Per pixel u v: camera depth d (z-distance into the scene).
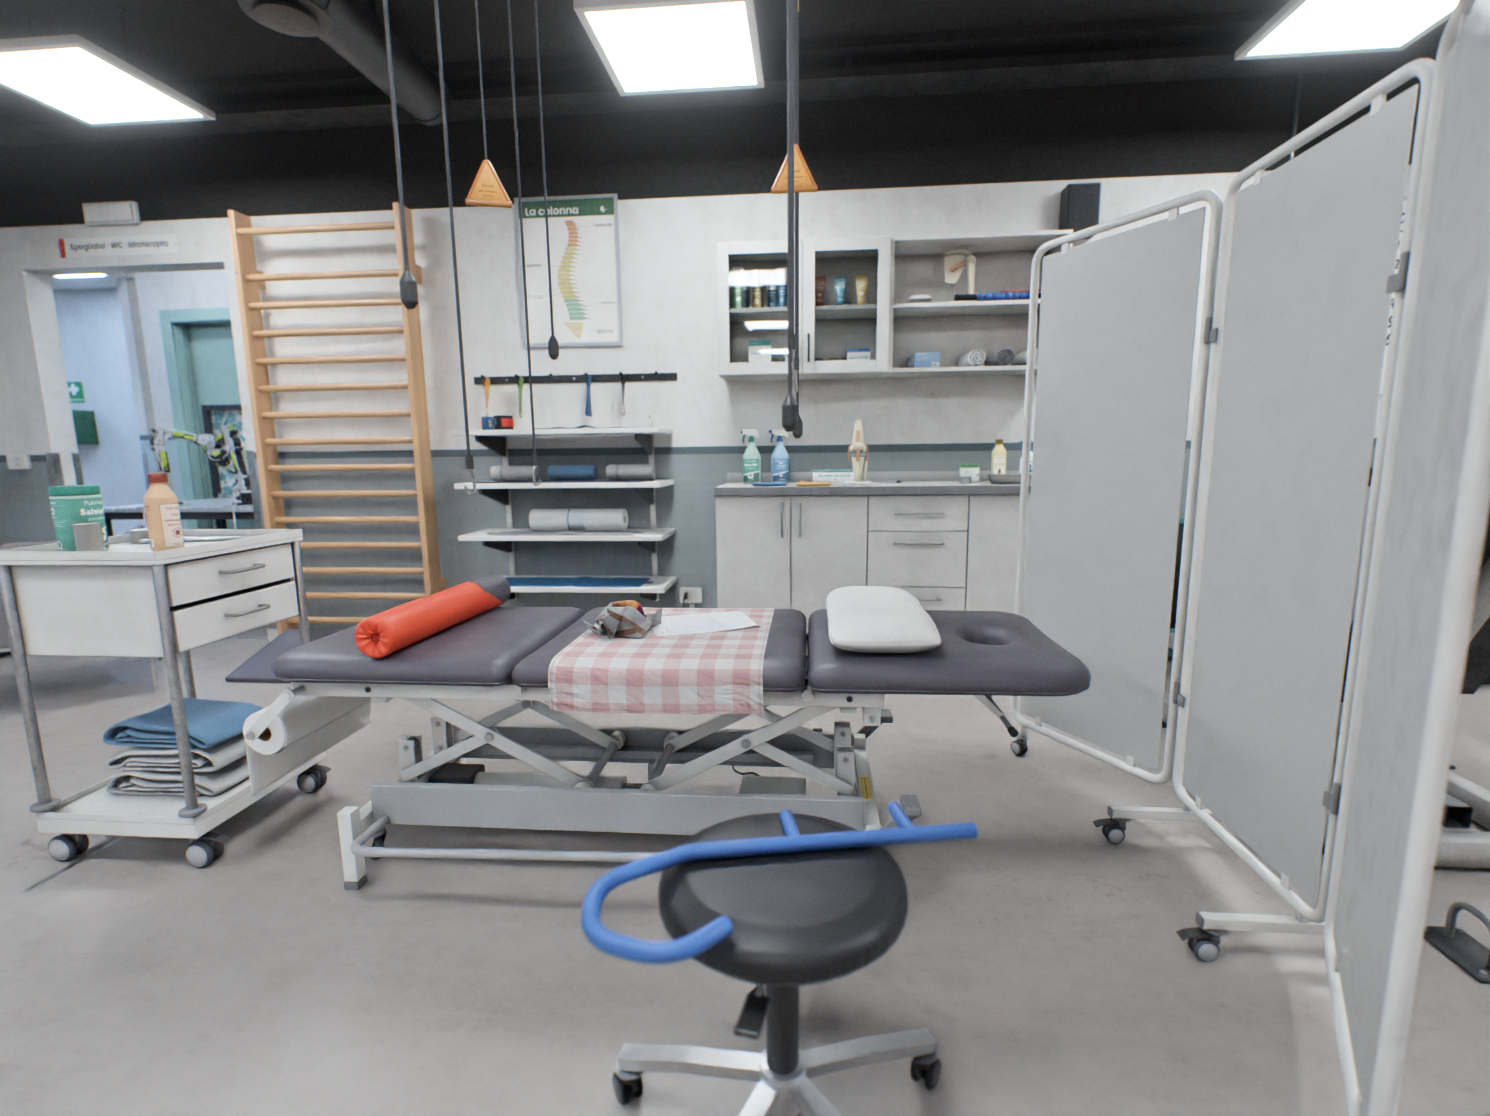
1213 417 1.792
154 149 3.750
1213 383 1.780
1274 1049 1.265
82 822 1.845
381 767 2.451
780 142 3.470
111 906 1.708
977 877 1.782
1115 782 2.278
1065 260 2.166
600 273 3.637
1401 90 3.202
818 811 1.699
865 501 3.231
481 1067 1.247
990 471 3.609
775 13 2.856
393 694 1.724
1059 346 2.210
